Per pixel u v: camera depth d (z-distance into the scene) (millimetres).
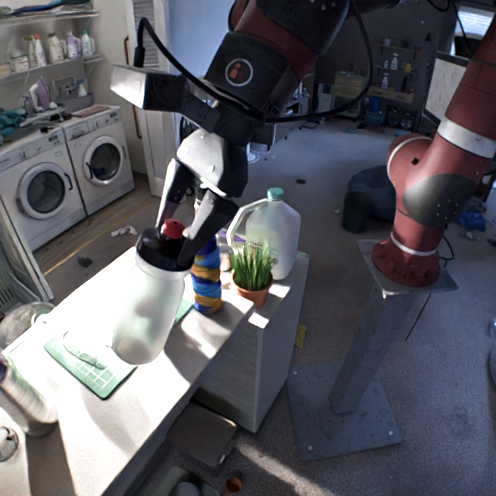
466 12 3687
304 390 1511
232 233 906
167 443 1253
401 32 4275
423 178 521
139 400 567
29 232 2276
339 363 1629
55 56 2289
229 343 706
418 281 810
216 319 730
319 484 1160
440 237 766
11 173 2001
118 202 2980
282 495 1131
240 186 296
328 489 1141
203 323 721
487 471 1109
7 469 434
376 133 4743
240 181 293
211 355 654
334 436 1318
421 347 1697
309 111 5117
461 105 429
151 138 2674
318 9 246
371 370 1169
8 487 410
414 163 547
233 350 982
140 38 243
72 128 2319
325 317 1898
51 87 2663
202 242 317
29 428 466
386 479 1152
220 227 308
